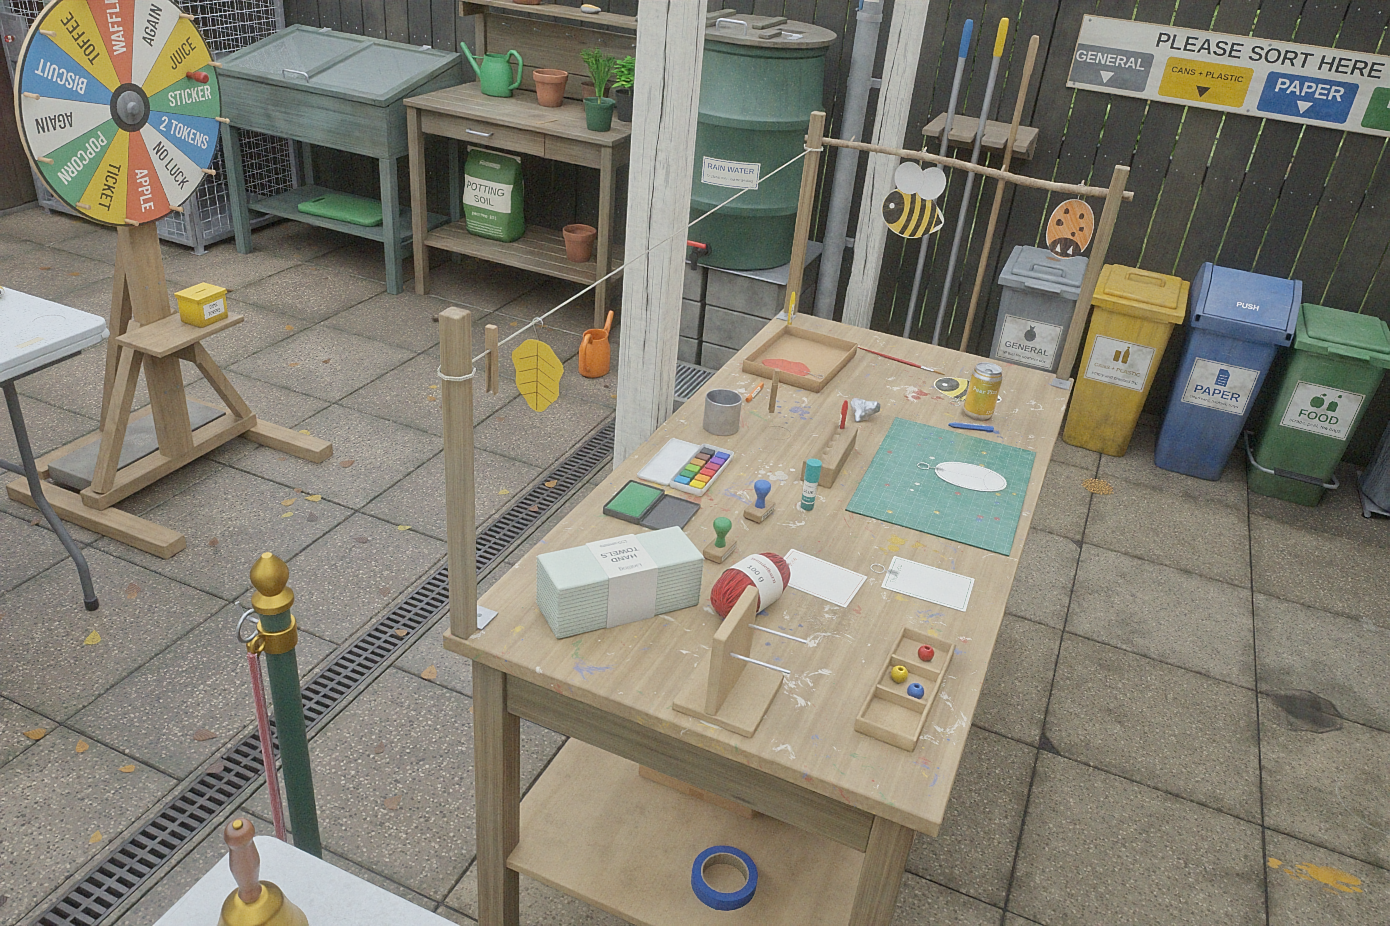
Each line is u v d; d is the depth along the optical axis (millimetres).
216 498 3157
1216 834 2365
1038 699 2701
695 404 2283
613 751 1593
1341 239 3670
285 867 1228
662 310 2145
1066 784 2456
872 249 3943
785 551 1834
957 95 3711
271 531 3038
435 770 2331
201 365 3184
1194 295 3681
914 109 4051
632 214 2077
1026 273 3716
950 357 2619
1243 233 3784
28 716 2364
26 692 2425
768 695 1496
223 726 2387
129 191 2743
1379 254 3645
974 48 3875
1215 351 3562
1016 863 2251
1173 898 2205
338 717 2442
